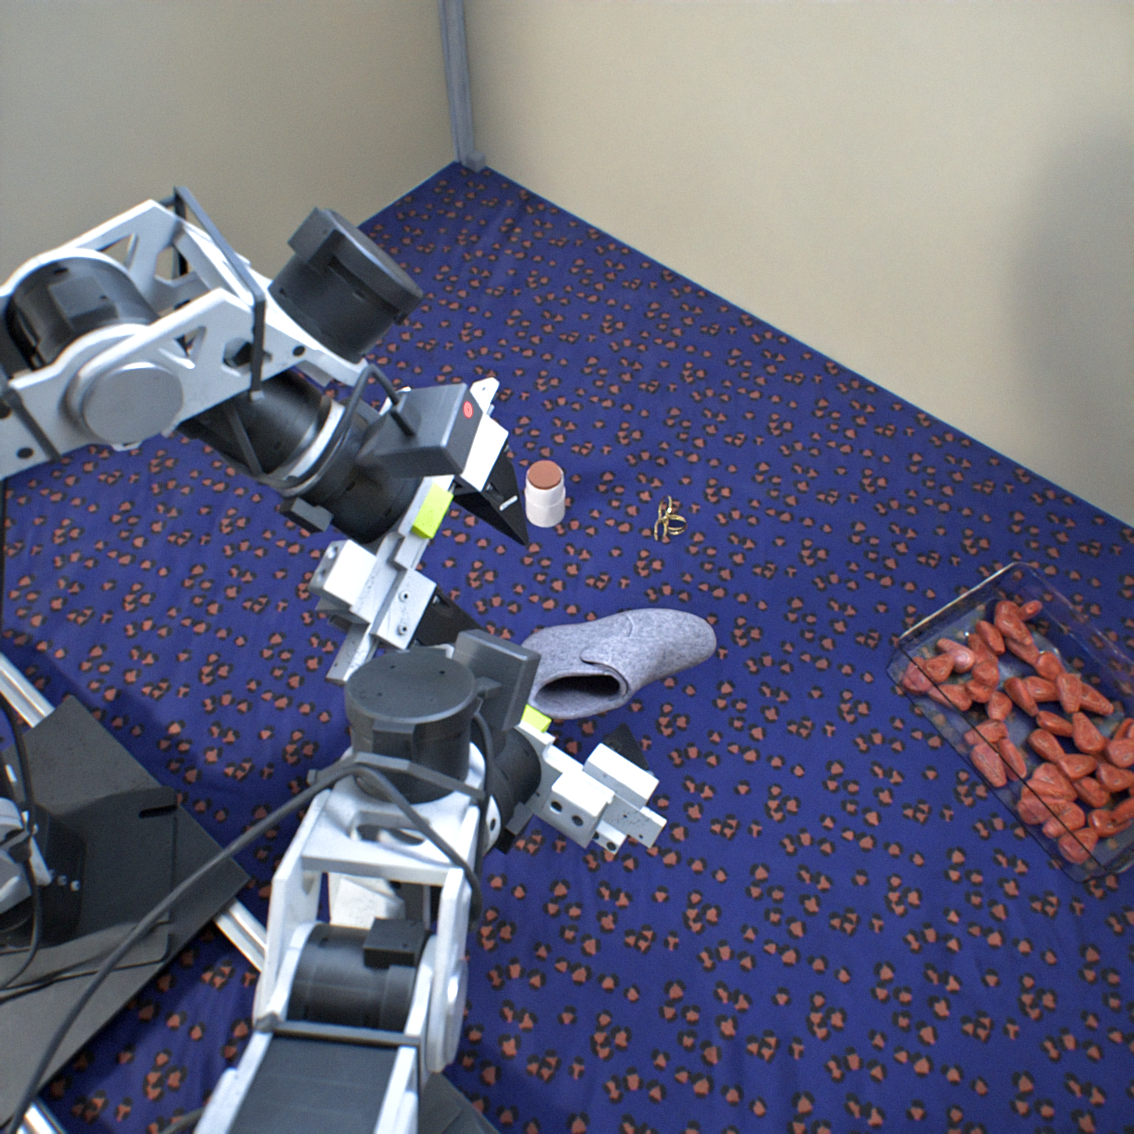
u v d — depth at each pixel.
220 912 0.699
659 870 0.737
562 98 1.036
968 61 0.729
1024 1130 0.646
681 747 0.790
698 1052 0.670
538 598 0.865
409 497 0.519
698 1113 0.650
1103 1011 0.686
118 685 0.817
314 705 0.808
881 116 0.805
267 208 1.015
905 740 0.795
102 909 0.685
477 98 1.127
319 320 0.453
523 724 0.556
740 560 0.888
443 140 1.168
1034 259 0.799
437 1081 0.637
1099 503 0.918
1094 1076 0.664
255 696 0.813
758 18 0.821
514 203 1.160
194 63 0.858
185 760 0.782
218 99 0.897
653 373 1.013
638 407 0.987
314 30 0.937
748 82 0.869
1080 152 0.718
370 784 0.444
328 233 0.436
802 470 0.945
